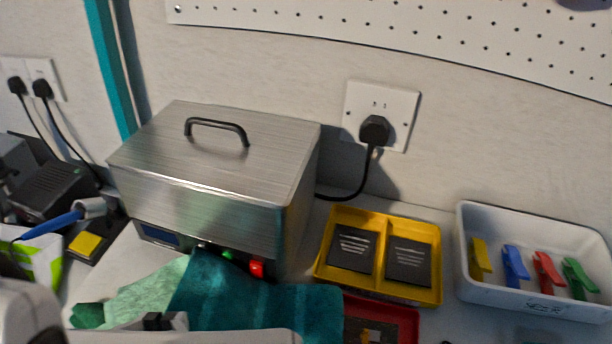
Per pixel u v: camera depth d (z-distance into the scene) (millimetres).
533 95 329
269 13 341
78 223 575
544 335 318
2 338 55
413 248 403
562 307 312
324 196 466
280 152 325
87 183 578
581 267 363
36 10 419
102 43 380
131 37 416
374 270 382
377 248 407
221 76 424
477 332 325
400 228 434
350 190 493
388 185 468
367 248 400
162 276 312
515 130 362
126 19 399
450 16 294
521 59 298
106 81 420
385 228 417
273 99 427
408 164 436
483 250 382
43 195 510
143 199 320
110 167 302
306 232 423
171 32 398
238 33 379
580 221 412
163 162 304
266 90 421
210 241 333
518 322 332
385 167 450
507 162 392
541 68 296
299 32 347
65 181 541
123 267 361
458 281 350
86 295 327
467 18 290
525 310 333
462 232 370
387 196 481
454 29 301
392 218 432
